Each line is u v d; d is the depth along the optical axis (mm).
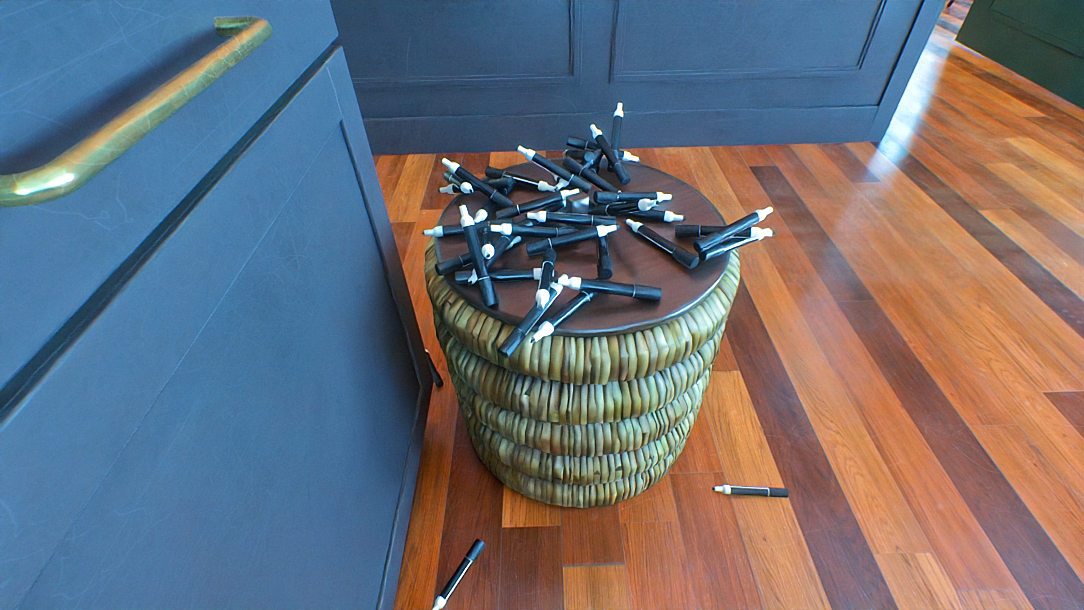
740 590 808
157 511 292
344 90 574
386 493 699
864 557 841
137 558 277
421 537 876
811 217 1574
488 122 1846
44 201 193
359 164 615
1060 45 2183
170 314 298
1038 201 1621
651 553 851
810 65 1754
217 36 349
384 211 707
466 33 1657
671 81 1774
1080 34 2104
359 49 1681
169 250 299
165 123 298
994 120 2066
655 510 905
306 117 479
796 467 961
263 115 428
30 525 215
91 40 251
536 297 583
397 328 773
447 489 940
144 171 282
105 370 253
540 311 600
